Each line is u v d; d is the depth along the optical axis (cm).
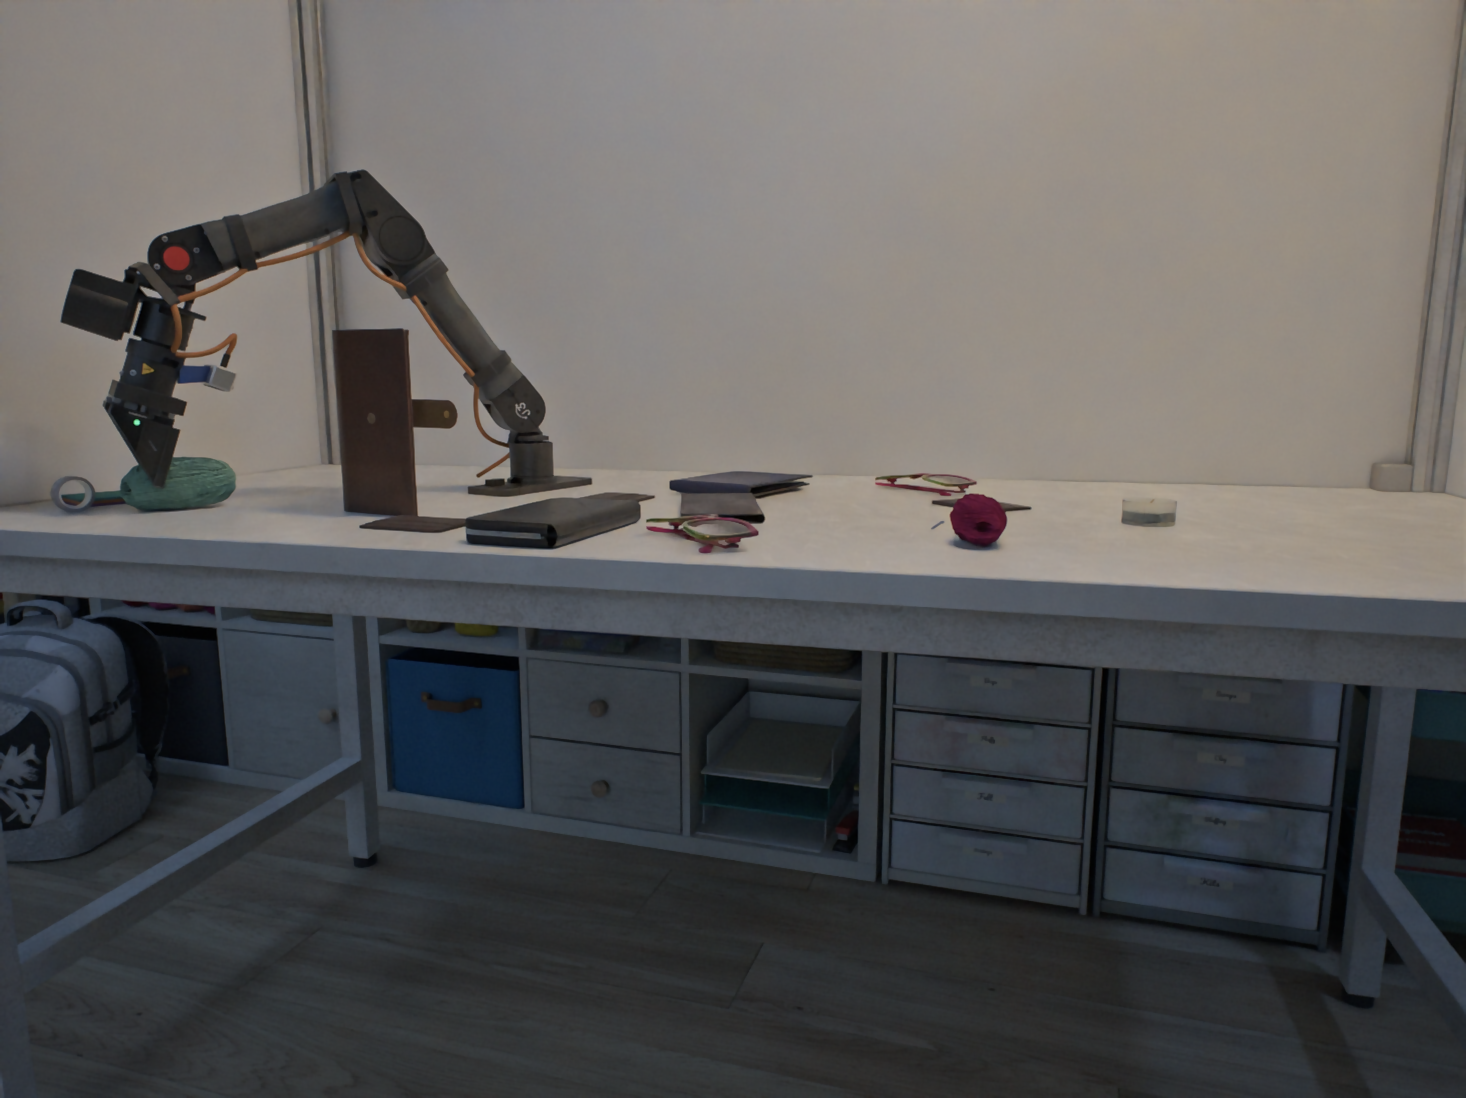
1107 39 144.9
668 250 166.2
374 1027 148.7
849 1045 144.6
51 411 132.5
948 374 158.2
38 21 128.5
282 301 173.6
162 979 160.6
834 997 155.8
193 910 181.1
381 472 117.9
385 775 222.6
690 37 159.7
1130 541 99.9
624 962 165.0
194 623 232.9
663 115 162.8
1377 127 138.4
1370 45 137.1
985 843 180.0
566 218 169.8
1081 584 80.9
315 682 224.5
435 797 220.6
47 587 109.4
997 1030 148.0
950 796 183.1
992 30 148.5
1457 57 133.6
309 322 180.5
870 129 155.1
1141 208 147.4
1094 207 149.0
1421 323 140.5
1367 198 140.1
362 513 120.1
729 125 160.4
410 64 172.2
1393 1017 151.1
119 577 106.7
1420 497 135.1
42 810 197.4
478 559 94.3
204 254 119.4
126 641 223.0
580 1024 149.3
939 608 84.2
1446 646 75.9
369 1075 138.5
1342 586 78.8
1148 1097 134.3
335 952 168.0
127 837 209.7
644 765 202.2
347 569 98.2
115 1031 148.0
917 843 186.5
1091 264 150.4
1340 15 137.4
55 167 131.5
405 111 173.9
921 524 111.2
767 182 160.4
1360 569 85.6
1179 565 87.4
